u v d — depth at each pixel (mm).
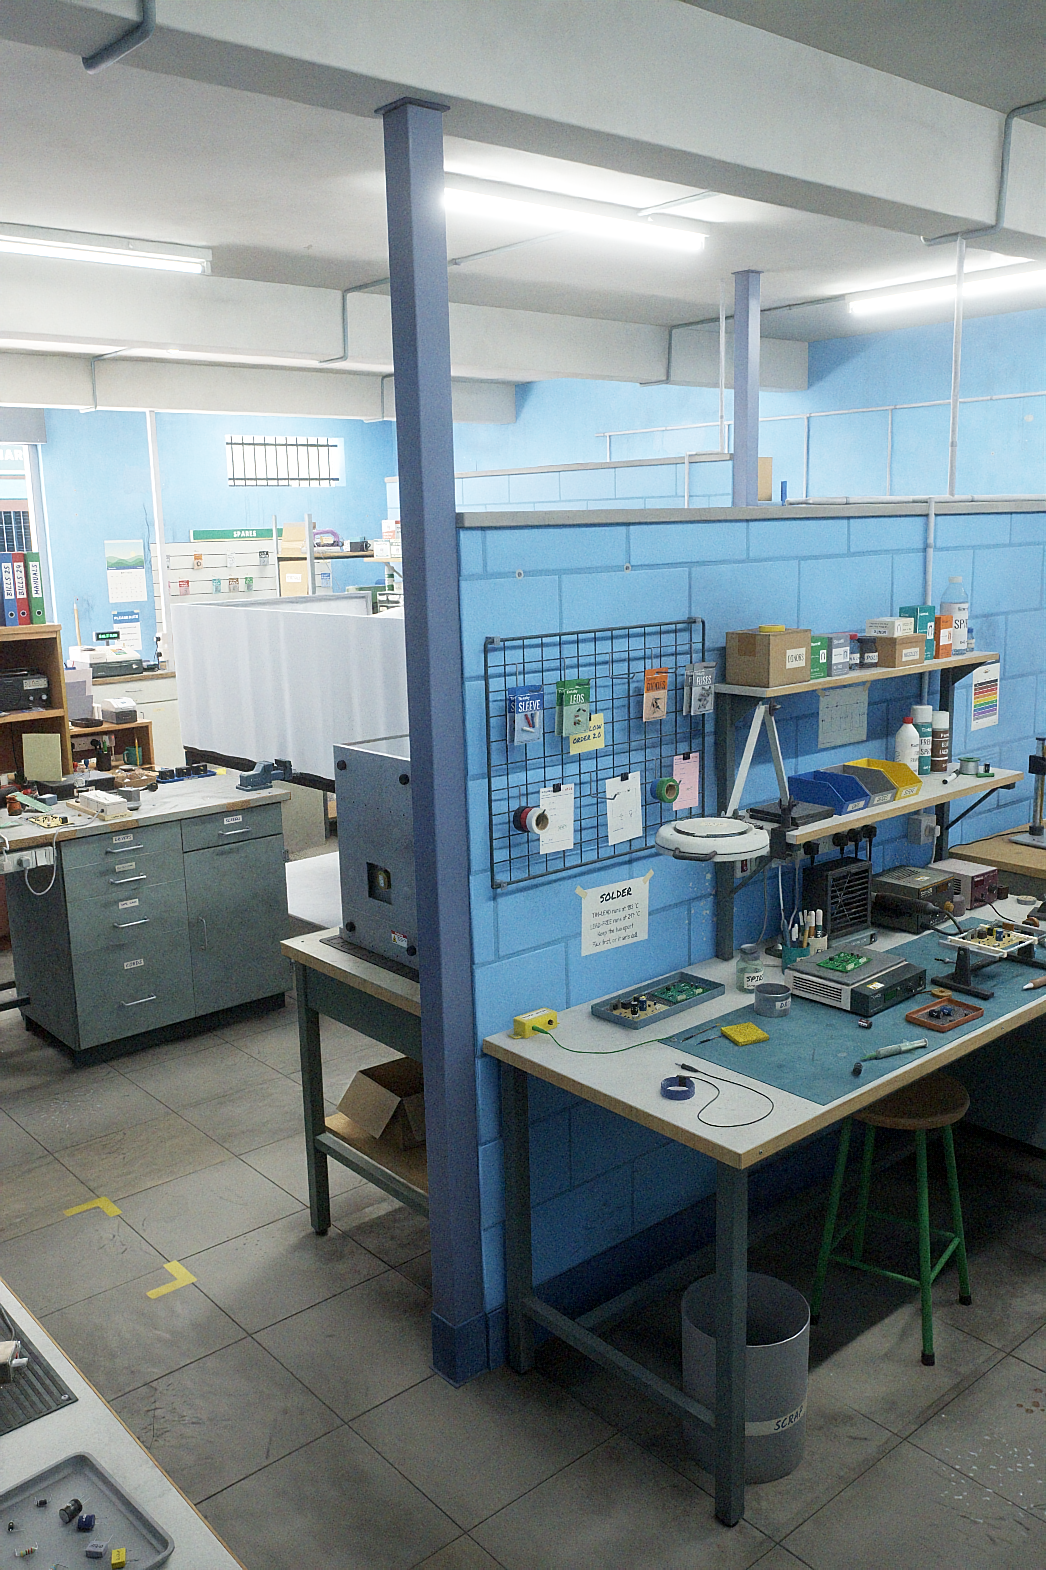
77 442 9458
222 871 4715
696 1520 2416
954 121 3274
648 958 3020
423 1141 3257
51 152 3555
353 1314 3072
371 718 4709
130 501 9776
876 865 3586
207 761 5719
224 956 4768
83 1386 1566
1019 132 3470
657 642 2897
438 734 2540
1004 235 3586
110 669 8222
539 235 4743
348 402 8999
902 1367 2831
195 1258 3325
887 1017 2746
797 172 2914
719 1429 2367
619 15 2518
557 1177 2916
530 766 2700
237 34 2023
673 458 5952
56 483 9399
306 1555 2356
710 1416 2414
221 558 10303
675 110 2647
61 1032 4545
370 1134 3324
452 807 2588
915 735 3401
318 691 4928
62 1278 3250
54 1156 3887
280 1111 4148
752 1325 2698
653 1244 3161
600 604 2767
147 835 4506
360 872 3176
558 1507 2456
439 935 2613
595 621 2764
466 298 6042
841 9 2683
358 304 5815
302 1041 3323
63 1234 3454
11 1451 1459
